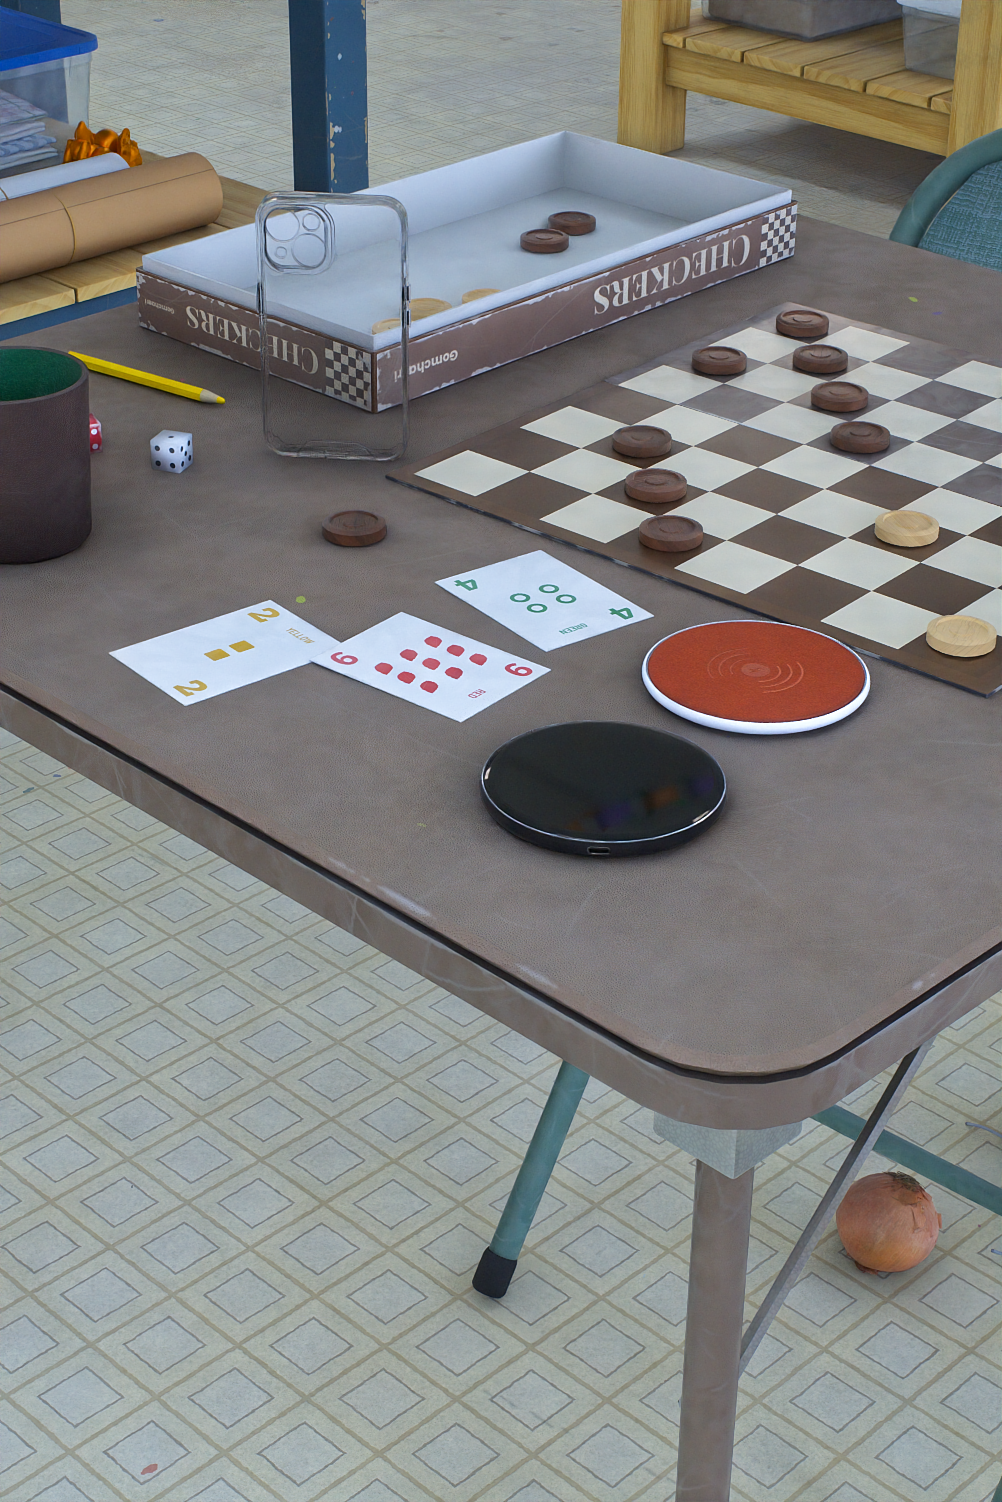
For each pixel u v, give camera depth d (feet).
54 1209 6.268
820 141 14.481
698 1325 3.191
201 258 4.981
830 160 14.156
